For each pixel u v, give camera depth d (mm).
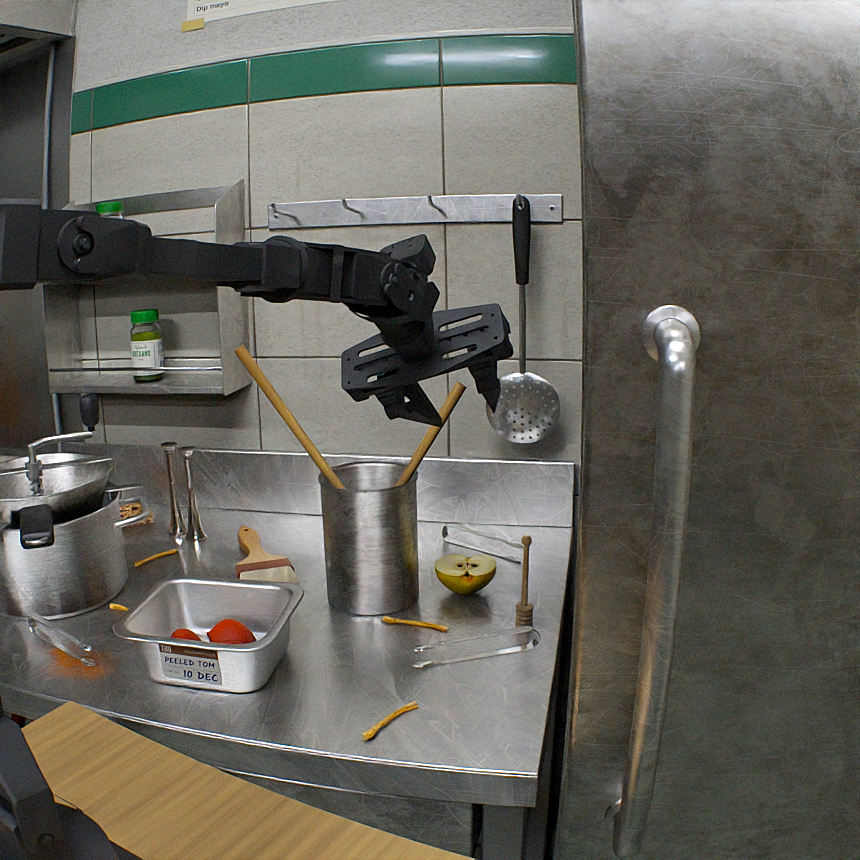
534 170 1143
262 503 1334
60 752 635
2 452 1464
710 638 525
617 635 539
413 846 543
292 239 544
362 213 1206
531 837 1339
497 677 825
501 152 1146
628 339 492
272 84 1189
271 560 1098
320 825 567
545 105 1115
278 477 1316
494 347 691
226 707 772
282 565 1081
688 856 572
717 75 438
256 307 1283
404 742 716
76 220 357
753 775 543
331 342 1270
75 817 440
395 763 689
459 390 952
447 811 696
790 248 455
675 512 452
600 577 532
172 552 1162
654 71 447
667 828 569
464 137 1152
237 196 1218
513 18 1096
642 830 512
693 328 477
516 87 1117
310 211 1222
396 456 1268
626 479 513
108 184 1287
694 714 541
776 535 499
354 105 1173
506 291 1195
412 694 798
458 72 1128
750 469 493
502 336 690
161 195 1269
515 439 1197
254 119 1209
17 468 989
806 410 476
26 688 778
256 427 1332
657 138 458
